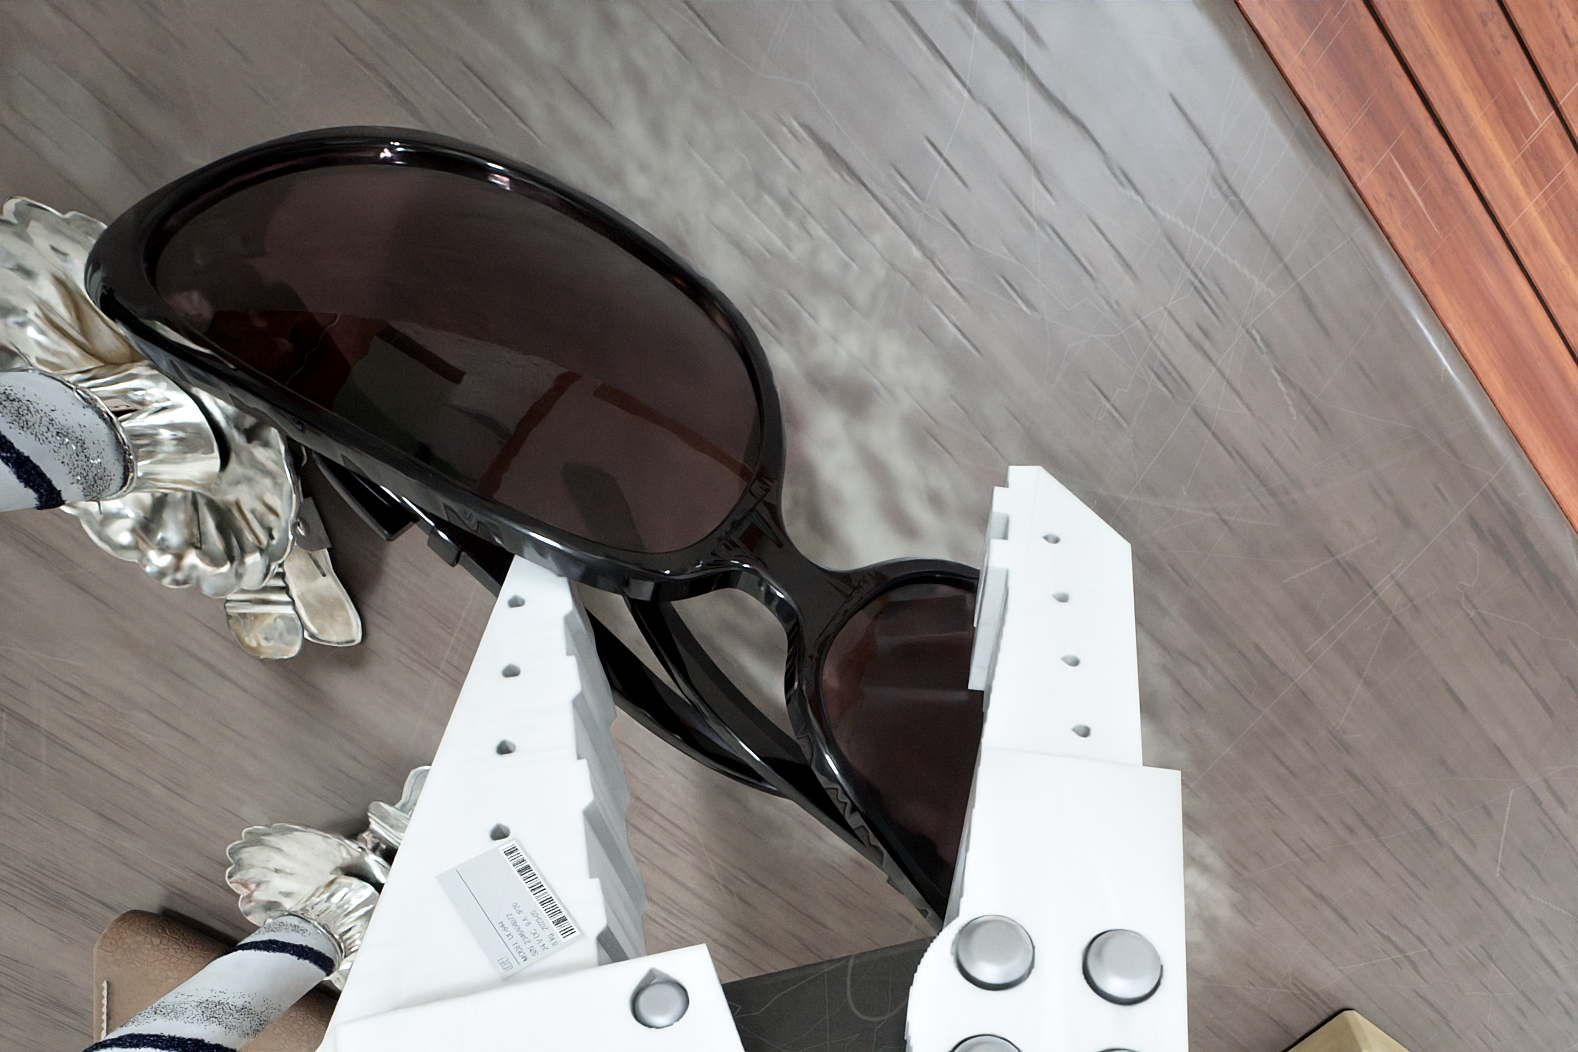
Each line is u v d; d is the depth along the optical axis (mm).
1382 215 631
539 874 70
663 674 142
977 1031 58
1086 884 63
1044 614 87
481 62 97
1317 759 140
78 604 144
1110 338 107
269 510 118
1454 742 136
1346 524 118
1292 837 150
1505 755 137
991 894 62
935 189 100
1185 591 126
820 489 122
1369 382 107
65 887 188
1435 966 165
